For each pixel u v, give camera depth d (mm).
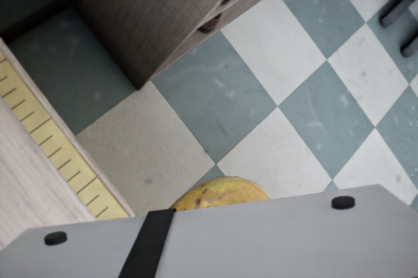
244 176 1411
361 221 104
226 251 99
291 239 100
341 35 1738
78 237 121
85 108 1253
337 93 1655
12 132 299
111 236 118
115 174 1245
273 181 1451
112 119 1278
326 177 1543
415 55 1909
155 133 1323
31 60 1219
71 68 1262
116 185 1239
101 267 99
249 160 1432
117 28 1200
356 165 1613
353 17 1793
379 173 1653
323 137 1578
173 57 1290
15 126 301
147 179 1280
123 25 1170
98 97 1276
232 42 1511
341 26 1750
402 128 1763
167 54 1109
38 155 303
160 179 1296
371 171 1638
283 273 85
